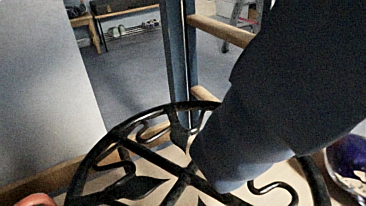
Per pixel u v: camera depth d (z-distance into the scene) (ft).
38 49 2.207
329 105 0.201
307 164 0.589
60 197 0.970
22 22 2.047
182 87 2.869
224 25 1.972
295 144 0.244
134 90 6.509
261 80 0.241
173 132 0.730
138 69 7.629
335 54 0.179
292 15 0.193
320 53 0.188
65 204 0.545
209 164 0.390
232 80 0.279
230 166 0.343
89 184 1.015
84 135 2.896
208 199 0.913
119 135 0.736
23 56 2.172
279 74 0.223
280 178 0.967
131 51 9.042
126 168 0.852
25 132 2.513
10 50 2.100
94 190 0.987
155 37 10.241
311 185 0.548
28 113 2.436
